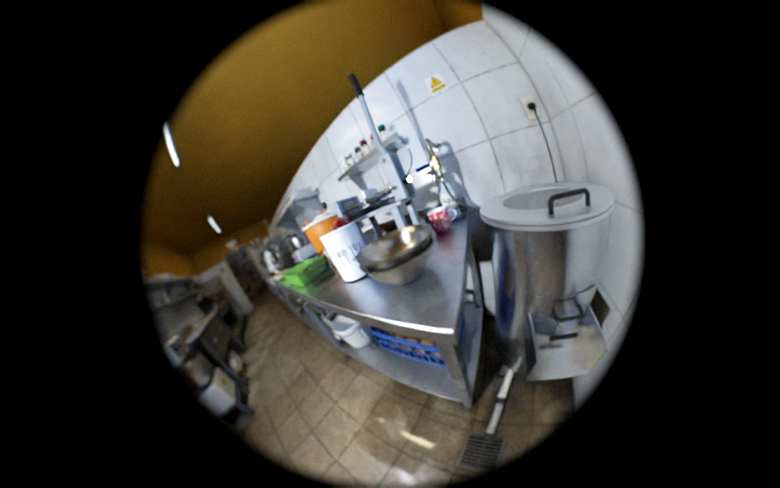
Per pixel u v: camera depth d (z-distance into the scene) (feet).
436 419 1.384
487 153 1.768
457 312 0.635
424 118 1.966
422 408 1.668
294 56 1.592
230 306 6.810
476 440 0.780
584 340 0.492
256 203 8.732
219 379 1.446
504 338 1.432
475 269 2.477
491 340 2.390
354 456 0.885
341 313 1.159
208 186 3.580
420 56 1.383
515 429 0.637
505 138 1.524
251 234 11.918
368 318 0.899
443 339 0.602
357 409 1.906
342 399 2.186
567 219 0.530
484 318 2.999
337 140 2.982
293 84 2.474
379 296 1.053
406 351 2.434
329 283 1.736
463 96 1.510
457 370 0.849
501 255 1.149
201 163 2.408
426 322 0.658
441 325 0.602
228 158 3.370
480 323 2.394
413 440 1.110
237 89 1.446
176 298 2.177
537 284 0.836
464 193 2.230
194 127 1.237
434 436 1.092
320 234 2.768
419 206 2.759
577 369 0.380
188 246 5.381
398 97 1.956
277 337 5.288
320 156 3.475
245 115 2.391
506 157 1.643
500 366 1.786
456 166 2.102
